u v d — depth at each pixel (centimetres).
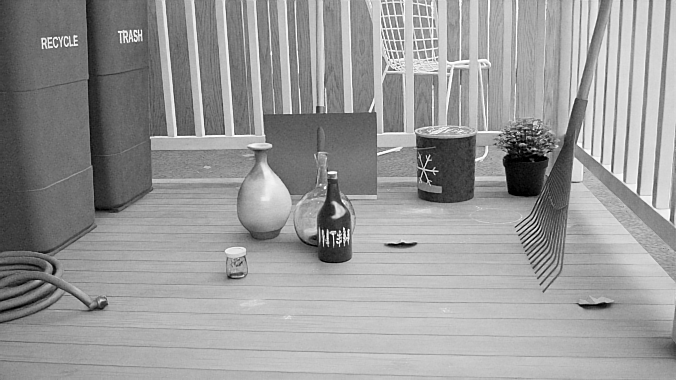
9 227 196.1
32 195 192.8
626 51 187.0
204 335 147.9
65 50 202.0
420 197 251.6
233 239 212.9
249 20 271.0
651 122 166.7
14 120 186.0
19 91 183.8
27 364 137.0
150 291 173.5
